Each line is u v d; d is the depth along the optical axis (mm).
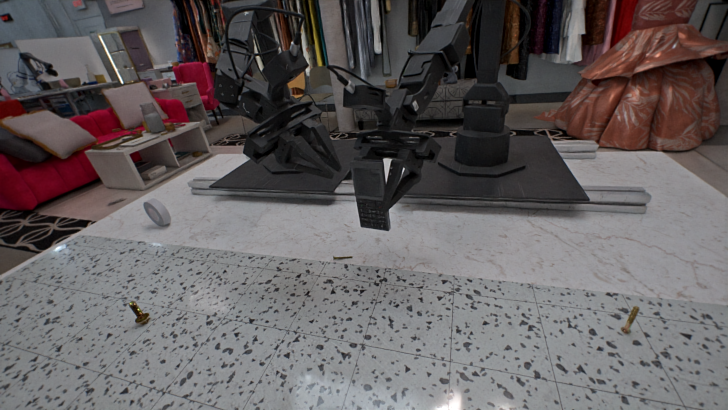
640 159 789
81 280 616
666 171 722
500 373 363
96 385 410
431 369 376
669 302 419
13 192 2814
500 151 716
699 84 2374
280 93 434
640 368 349
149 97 4221
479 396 343
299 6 4766
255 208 800
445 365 379
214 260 622
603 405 322
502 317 429
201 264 616
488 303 452
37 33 7332
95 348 464
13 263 2204
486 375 362
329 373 387
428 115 3703
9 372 444
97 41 6892
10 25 7472
